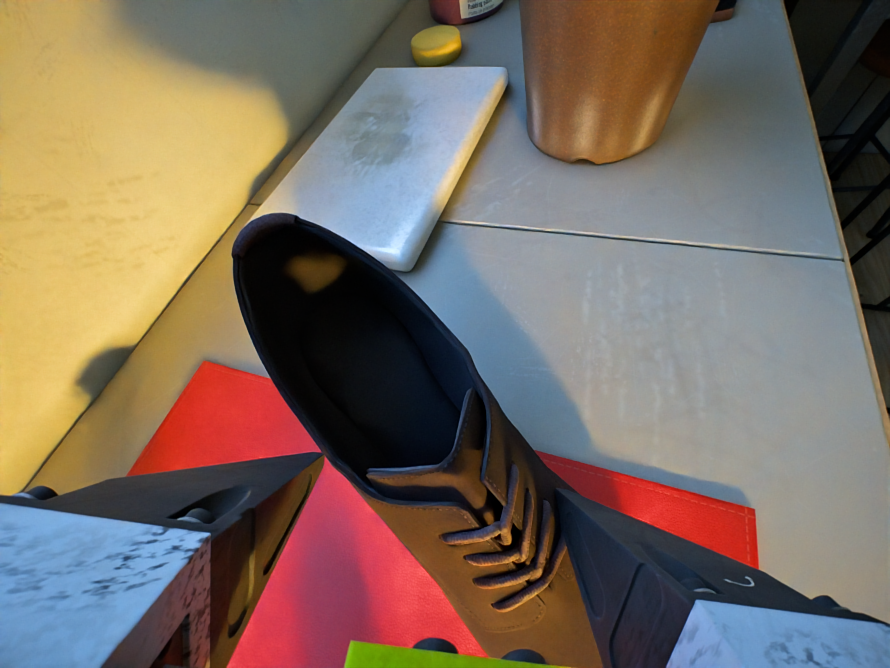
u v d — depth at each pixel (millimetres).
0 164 213
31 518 53
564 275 258
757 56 349
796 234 243
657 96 263
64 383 260
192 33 297
